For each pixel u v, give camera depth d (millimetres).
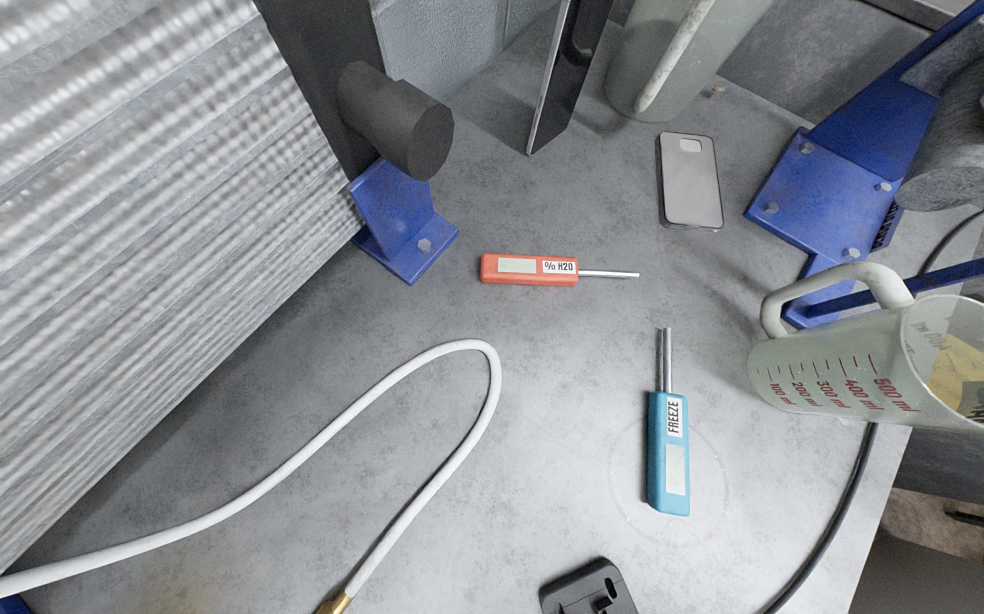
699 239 336
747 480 268
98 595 238
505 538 253
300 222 207
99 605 237
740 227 341
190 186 143
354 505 258
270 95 146
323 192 207
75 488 195
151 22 104
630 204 348
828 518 261
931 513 1071
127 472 263
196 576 243
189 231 155
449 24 338
